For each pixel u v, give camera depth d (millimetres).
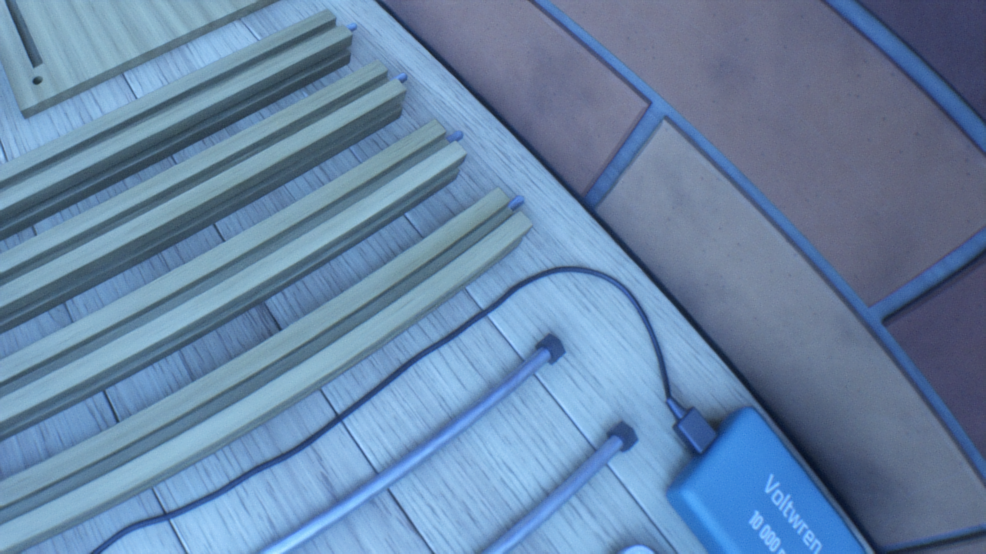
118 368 280
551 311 303
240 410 257
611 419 261
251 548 240
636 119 288
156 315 296
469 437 266
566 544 225
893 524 169
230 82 382
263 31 450
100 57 429
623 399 266
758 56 209
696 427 237
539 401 273
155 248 336
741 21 211
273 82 391
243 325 313
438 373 288
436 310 310
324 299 320
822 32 178
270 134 356
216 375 269
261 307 319
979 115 124
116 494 234
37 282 302
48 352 278
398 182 329
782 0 190
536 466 252
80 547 241
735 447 221
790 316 226
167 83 423
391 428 273
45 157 353
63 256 311
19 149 394
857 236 184
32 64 443
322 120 359
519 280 316
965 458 133
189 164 345
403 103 401
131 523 249
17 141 398
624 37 275
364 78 378
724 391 258
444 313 309
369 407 280
